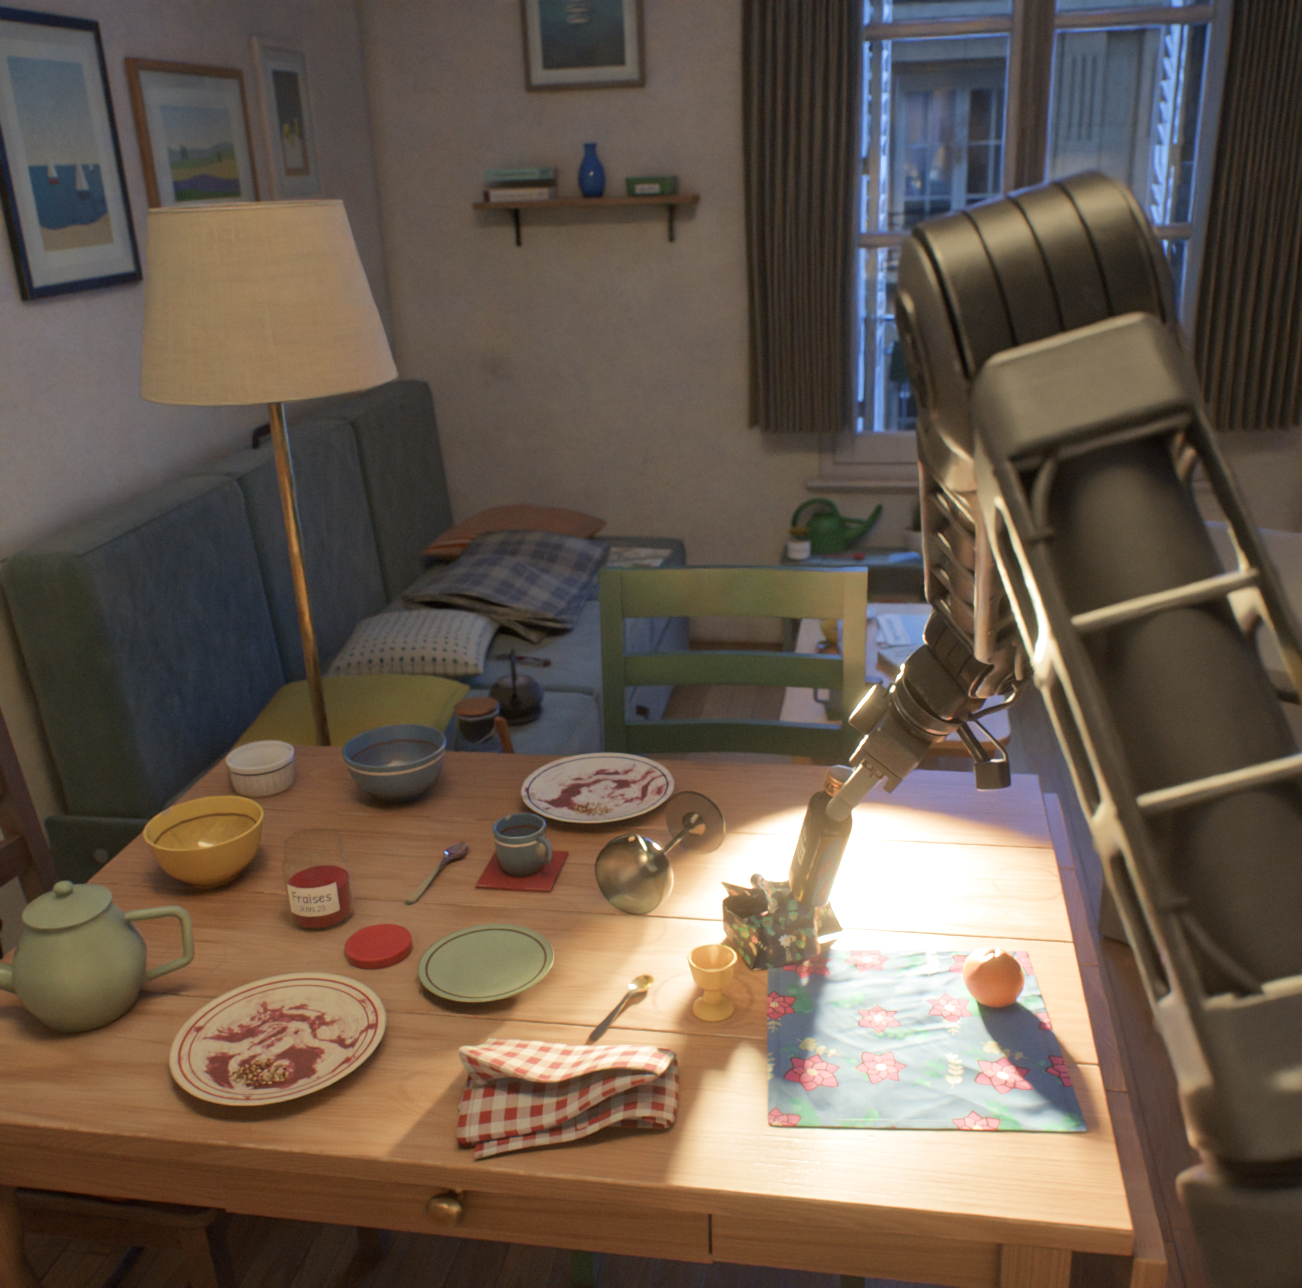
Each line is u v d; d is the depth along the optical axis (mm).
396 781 1685
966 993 1299
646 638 3425
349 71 3854
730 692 4001
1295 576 2346
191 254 1707
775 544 4283
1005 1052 1213
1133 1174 1102
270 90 3351
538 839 1514
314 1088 1174
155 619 2512
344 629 3328
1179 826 522
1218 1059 479
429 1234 2023
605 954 1388
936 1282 1125
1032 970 1330
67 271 2557
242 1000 1308
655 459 4249
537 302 4130
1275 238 3546
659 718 3678
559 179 3984
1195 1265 1912
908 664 1131
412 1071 1221
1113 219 577
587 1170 1093
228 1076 1211
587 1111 1141
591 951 1394
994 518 609
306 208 1738
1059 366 573
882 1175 1075
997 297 580
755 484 4222
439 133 3995
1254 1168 474
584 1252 1899
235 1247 2014
